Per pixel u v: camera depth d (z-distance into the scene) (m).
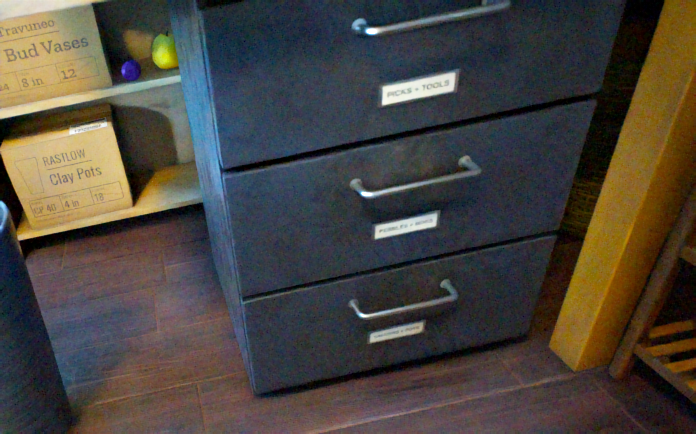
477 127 0.645
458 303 0.820
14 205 1.469
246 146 0.615
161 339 1.108
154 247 1.416
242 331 0.844
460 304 0.822
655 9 1.426
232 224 0.675
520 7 0.568
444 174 0.678
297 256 0.720
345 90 0.593
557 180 0.710
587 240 0.786
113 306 1.229
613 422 0.793
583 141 0.680
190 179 1.531
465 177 0.638
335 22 0.549
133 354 1.084
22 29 1.149
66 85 1.231
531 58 0.604
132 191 1.526
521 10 0.570
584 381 0.860
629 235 0.713
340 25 0.552
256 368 0.839
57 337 1.168
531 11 0.572
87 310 1.232
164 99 1.514
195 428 0.906
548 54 0.604
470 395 0.873
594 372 0.872
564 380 0.868
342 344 0.836
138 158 1.607
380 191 0.635
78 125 1.347
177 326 1.135
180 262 1.336
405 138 0.644
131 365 1.058
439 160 0.665
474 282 0.799
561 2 0.571
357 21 0.550
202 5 0.540
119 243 1.463
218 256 1.049
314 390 0.933
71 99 1.229
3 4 0.443
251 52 0.554
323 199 0.673
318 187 0.662
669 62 0.606
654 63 0.624
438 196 0.697
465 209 0.716
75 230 1.566
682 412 0.789
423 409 0.868
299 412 0.899
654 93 0.632
